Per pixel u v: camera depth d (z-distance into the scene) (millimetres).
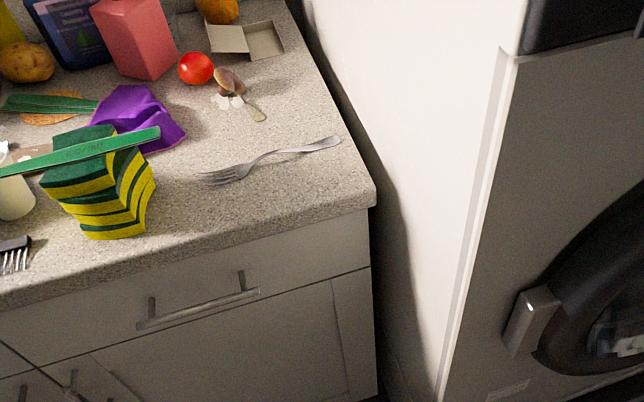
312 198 603
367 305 867
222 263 659
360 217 680
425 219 535
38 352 673
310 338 906
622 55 303
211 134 705
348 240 710
